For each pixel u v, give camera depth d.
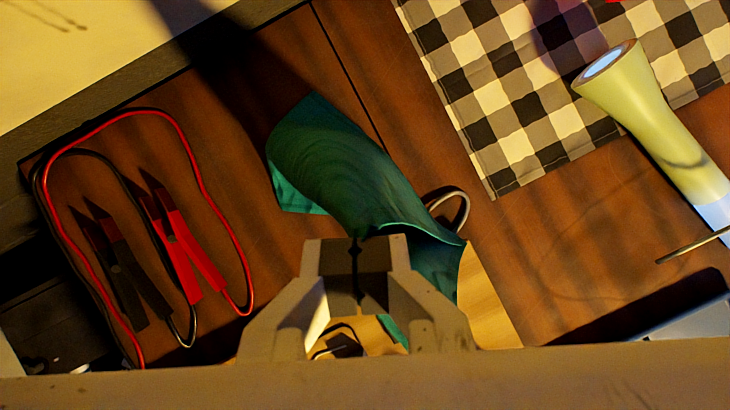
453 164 0.463
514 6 0.447
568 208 0.461
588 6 0.444
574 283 0.467
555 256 0.466
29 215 0.698
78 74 0.347
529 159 0.458
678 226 0.458
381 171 0.273
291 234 0.476
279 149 0.357
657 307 0.465
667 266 0.461
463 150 0.462
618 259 0.463
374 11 0.455
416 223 0.235
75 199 0.484
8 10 0.249
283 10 0.460
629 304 0.466
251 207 0.476
